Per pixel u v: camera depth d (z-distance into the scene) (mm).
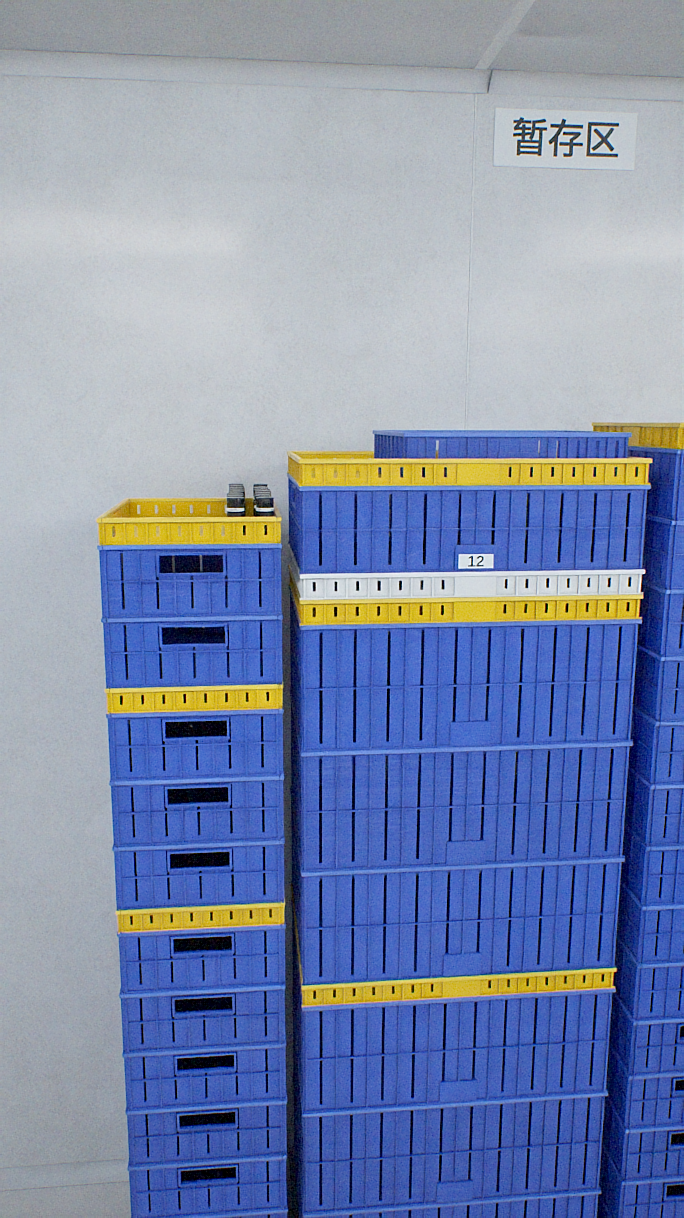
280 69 1832
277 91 1852
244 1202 1803
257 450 1988
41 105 1814
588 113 1915
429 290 1958
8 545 1976
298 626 1715
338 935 1707
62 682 2047
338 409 1988
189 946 1746
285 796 2153
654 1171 1887
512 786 1683
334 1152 1801
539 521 1589
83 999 2205
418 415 2008
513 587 1608
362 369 1976
